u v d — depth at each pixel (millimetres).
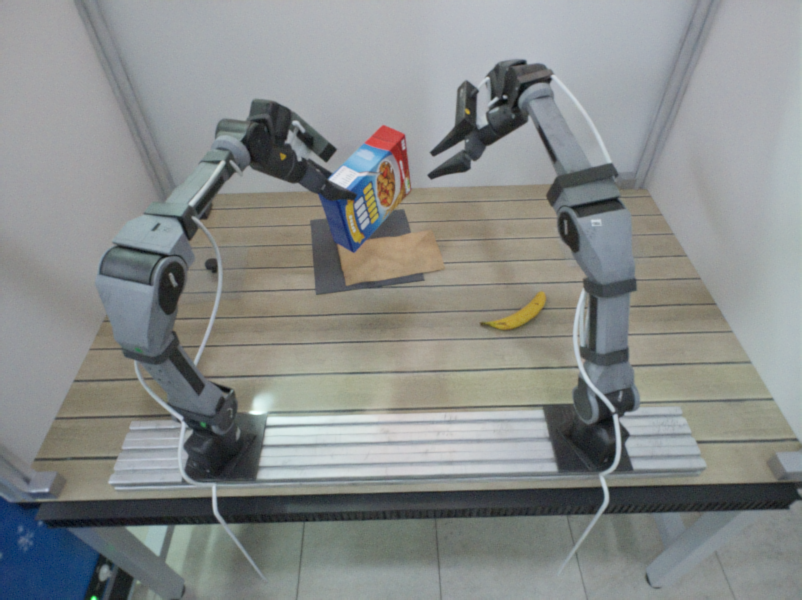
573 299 1201
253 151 765
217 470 863
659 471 883
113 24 1185
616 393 795
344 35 1211
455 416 951
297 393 1042
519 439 924
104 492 909
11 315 910
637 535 1526
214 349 1124
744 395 1014
